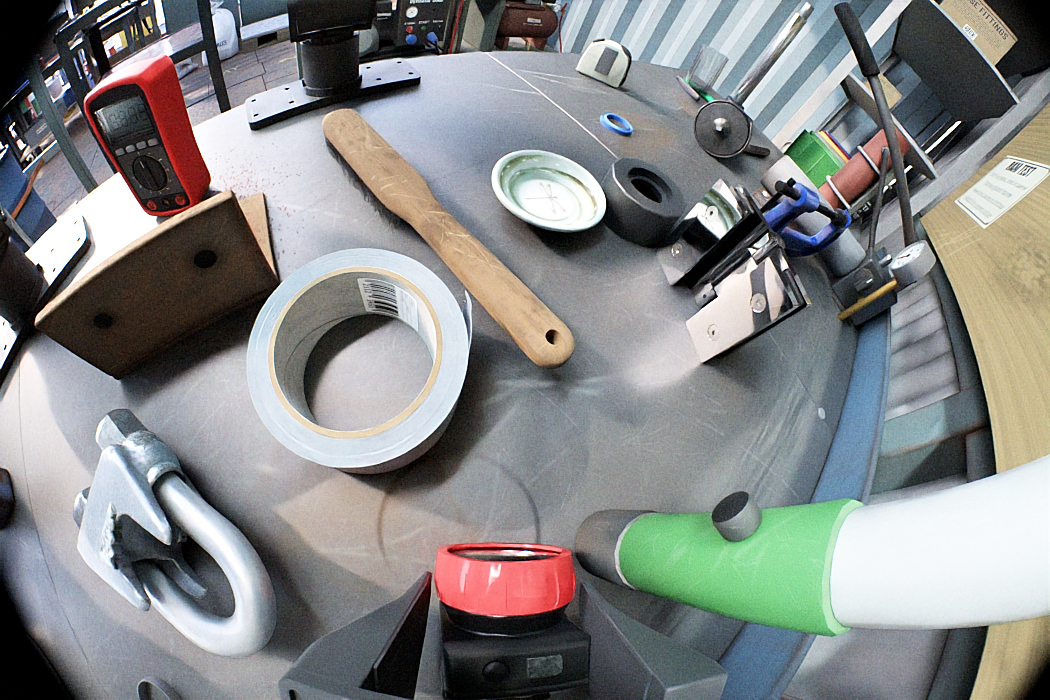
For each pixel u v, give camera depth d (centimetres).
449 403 14.7
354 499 15.3
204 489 12.0
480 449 18.6
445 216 19.4
